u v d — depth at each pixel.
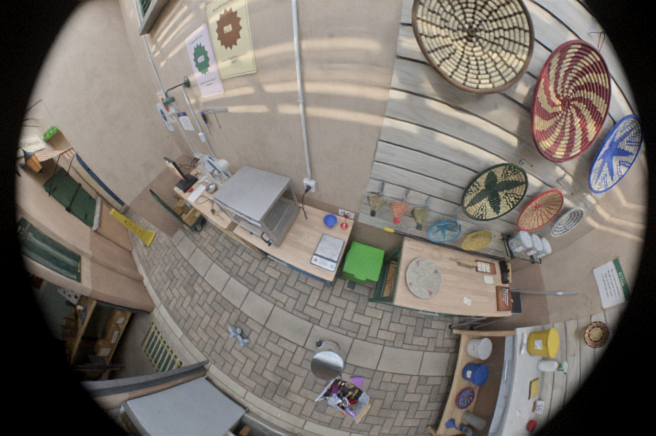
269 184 0.818
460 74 0.241
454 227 0.672
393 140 0.538
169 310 0.958
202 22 0.319
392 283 1.135
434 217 0.741
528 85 0.165
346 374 0.822
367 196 0.804
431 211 0.719
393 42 0.304
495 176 0.397
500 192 0.427
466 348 0.695
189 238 1.707
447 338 0.935
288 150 0.819
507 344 0.344
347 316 1.242
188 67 0.540
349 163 0.733
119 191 0.800
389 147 0.567
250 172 0.891
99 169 0.514
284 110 0.631
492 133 0.334
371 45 0.334
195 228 1.720
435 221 0.760
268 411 0.473
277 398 0.597
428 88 0.352
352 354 0.968
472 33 0.165
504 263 0.678
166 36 0.354
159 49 0.426
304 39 0.370
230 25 0.341
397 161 0.598
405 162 0.586
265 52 0.433
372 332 1.114
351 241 1.408
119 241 1.073
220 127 0.825
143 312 0.729
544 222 0.325
